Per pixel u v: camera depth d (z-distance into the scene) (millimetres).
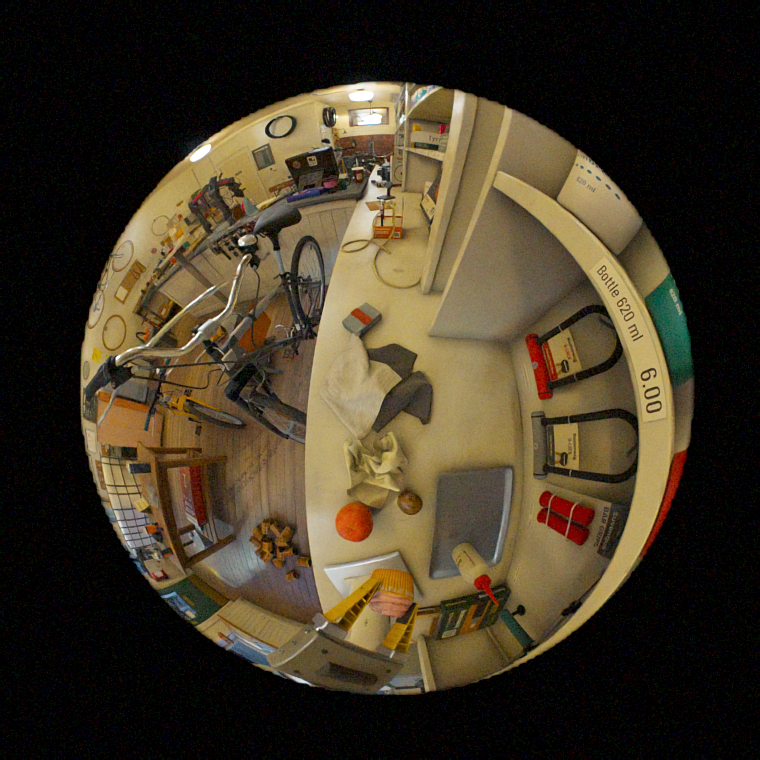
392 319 433
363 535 244
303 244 729
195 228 1182
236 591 605
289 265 1188
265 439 1121
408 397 342
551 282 184
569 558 107
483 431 359
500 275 206
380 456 317
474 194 171
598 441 146
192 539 638
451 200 185
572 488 178
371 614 149
